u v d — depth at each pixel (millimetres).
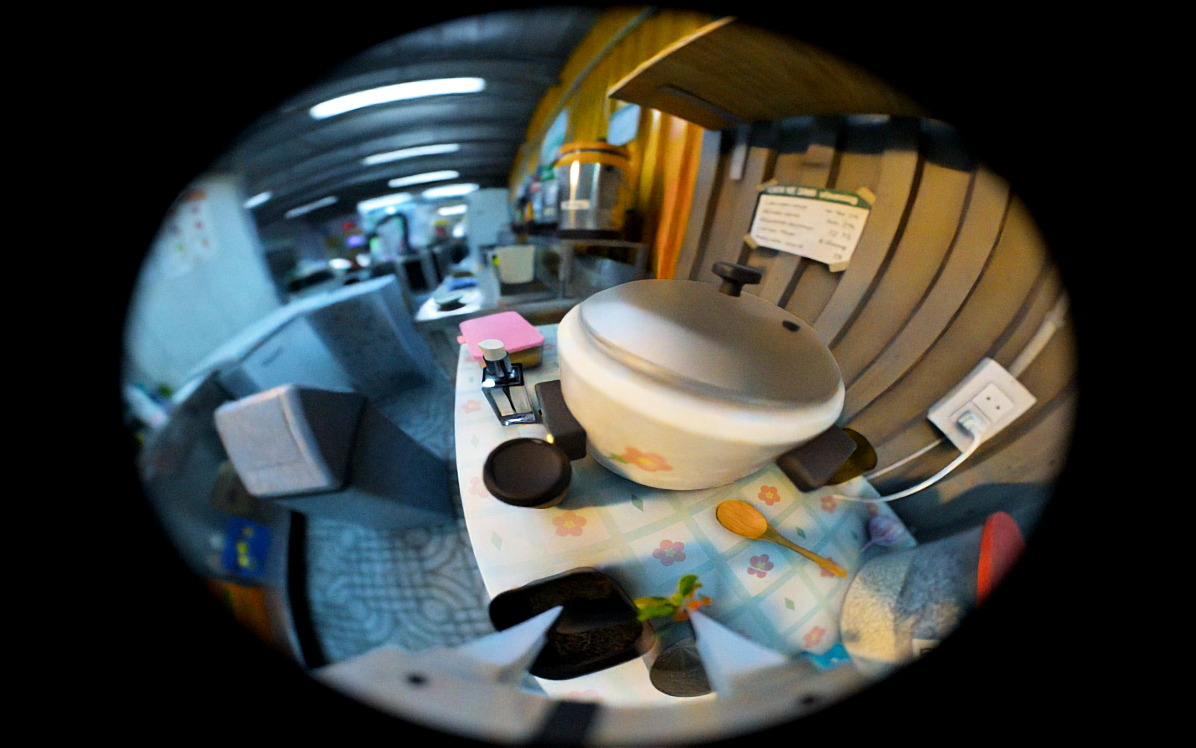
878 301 188
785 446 104
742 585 123
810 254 241
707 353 110
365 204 2379
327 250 2767
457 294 575
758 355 106
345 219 2488
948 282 79
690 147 295
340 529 491
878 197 98
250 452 161
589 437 182
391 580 392
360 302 776
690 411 105
